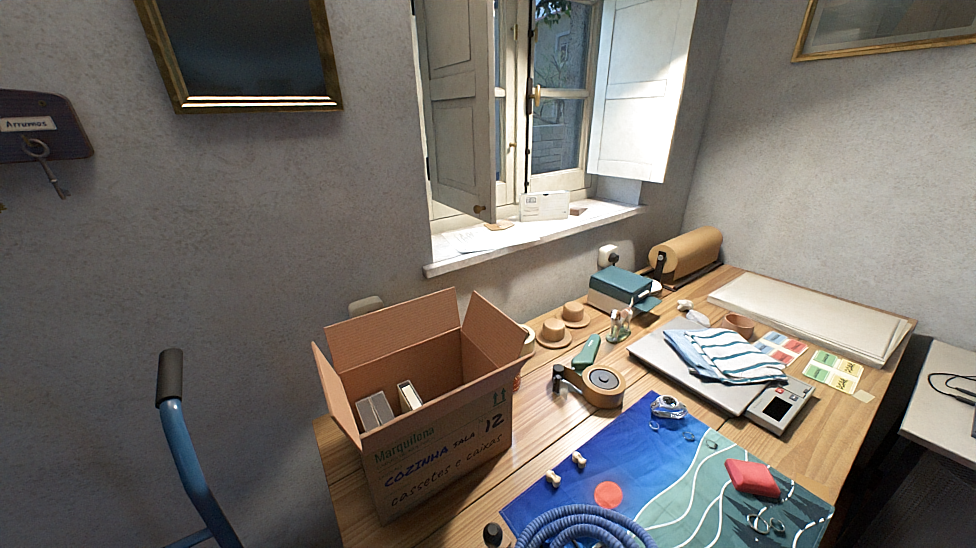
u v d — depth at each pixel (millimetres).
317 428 811
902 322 1087
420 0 851
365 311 836
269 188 669
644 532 517
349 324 694
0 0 435
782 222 1416
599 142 1400
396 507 613
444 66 838
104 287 579
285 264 731
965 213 1041
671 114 1153
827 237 1313
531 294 1243
